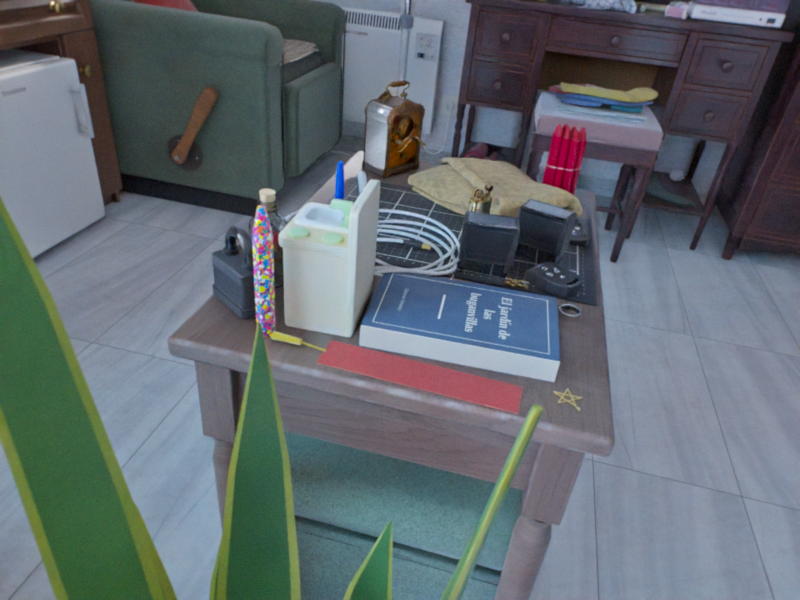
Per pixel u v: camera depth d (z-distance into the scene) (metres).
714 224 2.474
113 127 2.053
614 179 2.604
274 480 0.282
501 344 0.540
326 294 0.546
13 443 0.169
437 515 0.690
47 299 0.172
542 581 1.038
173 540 1.038
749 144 2.173
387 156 0.907
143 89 1.955
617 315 1.800
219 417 0.602
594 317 0.639
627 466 1.284
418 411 0.515
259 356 0.246
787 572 1.103
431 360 0.549
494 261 0.676
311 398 0.573
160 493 1.116
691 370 1.600
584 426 0.494
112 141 2.005
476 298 0.603
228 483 0.271
